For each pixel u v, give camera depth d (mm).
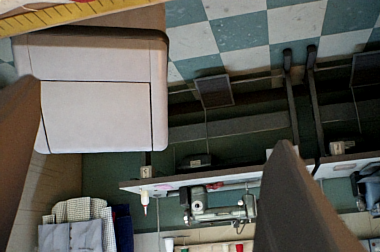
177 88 2273
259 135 2362
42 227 1845
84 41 695
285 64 1969
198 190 1961
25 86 60
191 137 2170
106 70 727
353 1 1533
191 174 1796
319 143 1946
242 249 2148
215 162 2193
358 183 1987
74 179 2429
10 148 57
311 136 2298
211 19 1580
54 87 717
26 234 1891
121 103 771
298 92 2377
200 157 2123
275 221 78
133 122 801
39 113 69
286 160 78
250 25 1654
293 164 76
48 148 786
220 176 1774
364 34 1815
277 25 1673
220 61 1974
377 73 1985
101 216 1875
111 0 254
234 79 2220
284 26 1686
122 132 807
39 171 2065
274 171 83
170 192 2085
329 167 1804
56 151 795
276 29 1706
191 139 2167
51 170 2182
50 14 262
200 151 2412
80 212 1902
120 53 716
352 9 1591
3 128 52
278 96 2396
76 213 1908
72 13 264
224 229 2268
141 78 754
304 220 67
